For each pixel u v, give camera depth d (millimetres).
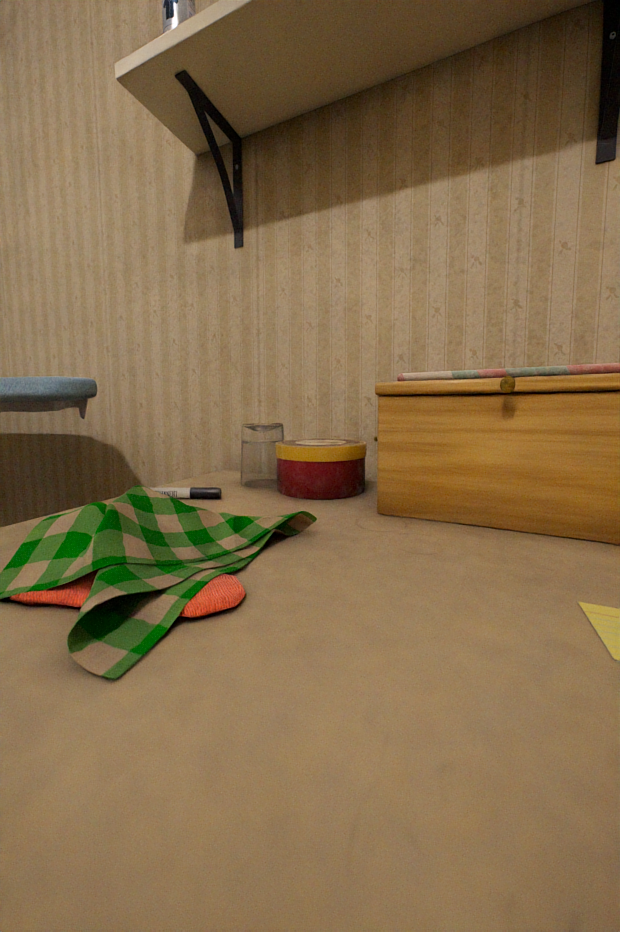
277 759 144
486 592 273
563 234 572
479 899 103
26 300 1174
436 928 97
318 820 123
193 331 896
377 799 129
